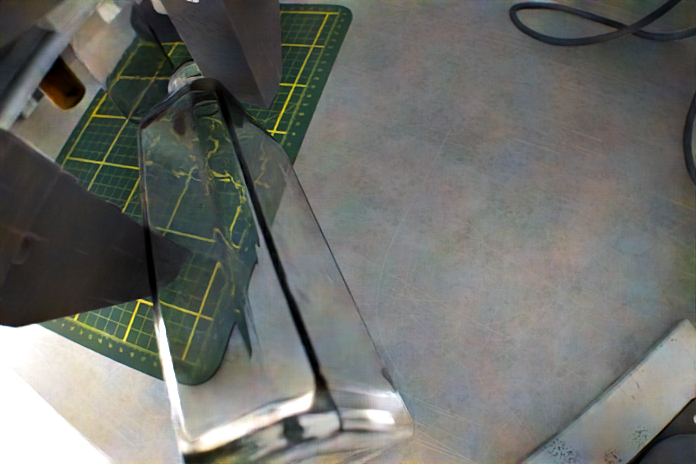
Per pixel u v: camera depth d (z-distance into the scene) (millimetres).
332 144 307
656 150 272
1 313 68
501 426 211
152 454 224
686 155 258
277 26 134
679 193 255
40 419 1097
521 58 325
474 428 212
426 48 341
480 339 234
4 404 1129
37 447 1056
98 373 251
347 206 283
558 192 268
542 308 236
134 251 106
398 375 231
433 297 248
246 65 128
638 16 321
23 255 64
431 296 249
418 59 336
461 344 234
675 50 315
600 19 332
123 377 248
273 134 315
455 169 285
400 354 236
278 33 136
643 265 237
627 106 292
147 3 413
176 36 378
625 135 281
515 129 294
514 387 219
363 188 287
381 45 349
